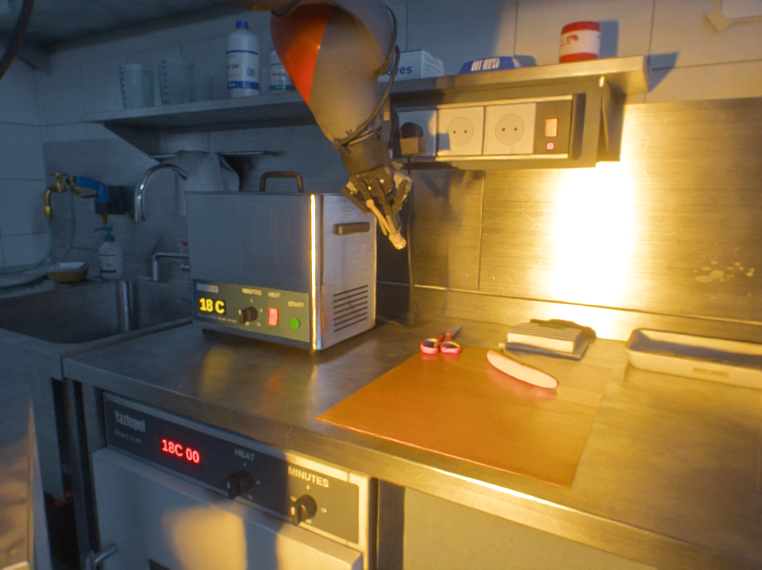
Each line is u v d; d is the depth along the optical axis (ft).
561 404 2.380
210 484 2.635
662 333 3.209
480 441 2.020
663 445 2.013
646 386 2.624
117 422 2.968
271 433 2.213
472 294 3.888
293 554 2.283
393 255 4.225
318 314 2.944
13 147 6.249
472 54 3.691
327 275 2.954
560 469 1.823
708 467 1.856
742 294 3.086
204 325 3.408
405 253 4.167
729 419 2.251
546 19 3.416
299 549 2.259
